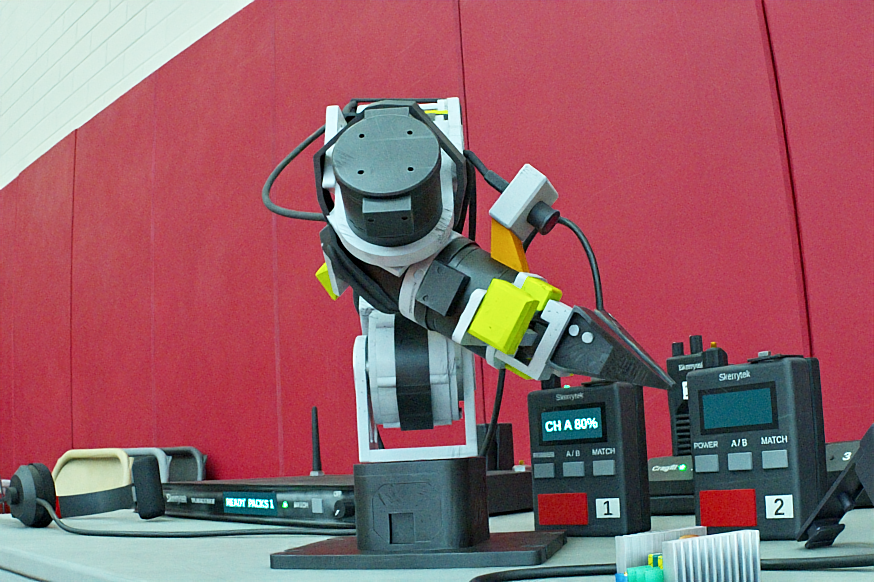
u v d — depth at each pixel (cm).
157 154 264.5
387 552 60.1
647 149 143.7
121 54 306.0
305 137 210.5
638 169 144.8
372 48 195.5
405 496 61.6
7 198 366.8
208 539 83.9
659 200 141.5
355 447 189.7
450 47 178.0
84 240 299.8
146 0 295.8
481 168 55.6
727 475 60.2
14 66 397.9
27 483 96.5
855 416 115.9
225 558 67.7
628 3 147.9
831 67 121.4
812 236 122.5
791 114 125.8
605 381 70.8
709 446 61.5
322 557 60.0
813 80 123.4
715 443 61.2
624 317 144.8
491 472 105.5
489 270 52.9
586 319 48.8
